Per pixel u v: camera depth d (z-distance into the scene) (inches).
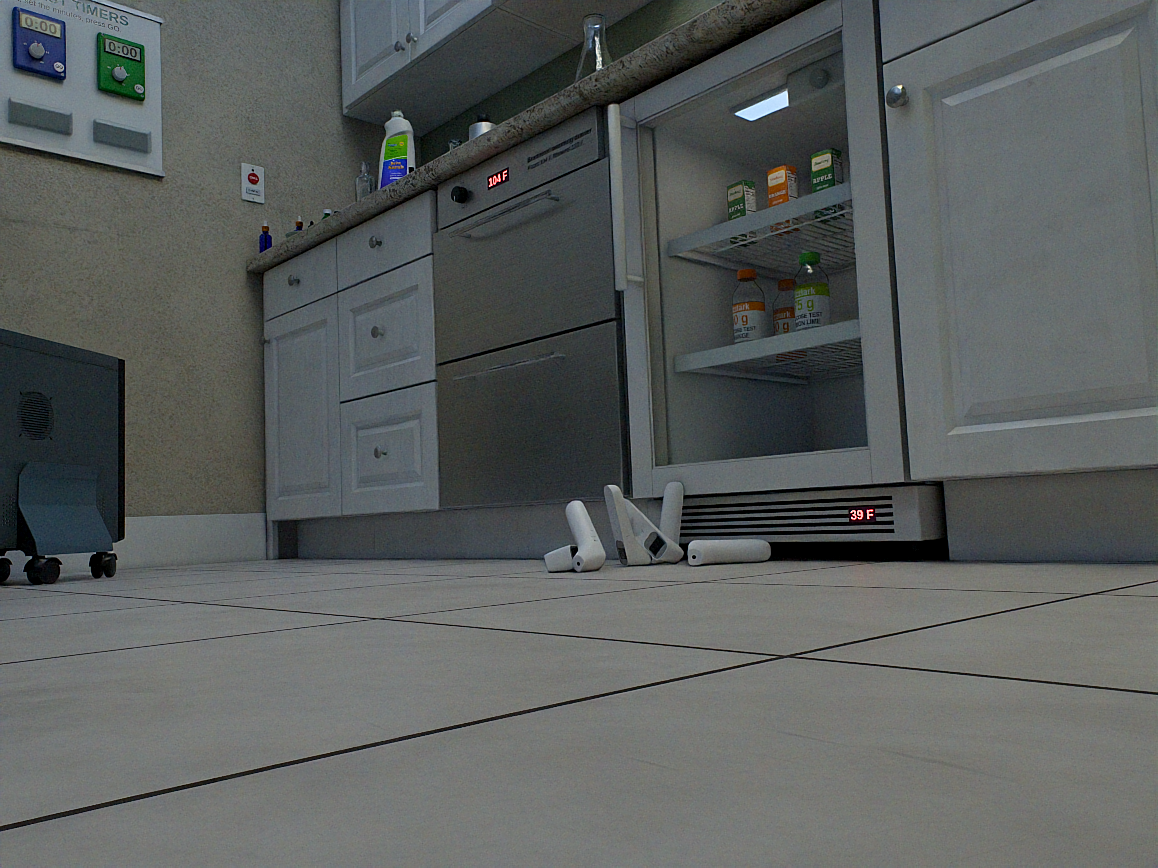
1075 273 46.68
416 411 89.51
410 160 97.45
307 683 19.70
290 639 27.90
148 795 11.75
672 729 14.00
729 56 63.41
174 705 17.89
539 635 26.17
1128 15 45.62
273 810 10.84
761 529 61.89
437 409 87.14
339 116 126.17
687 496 68.20
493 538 85.16
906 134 53.41
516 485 78.08
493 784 11.47
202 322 111.30
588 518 59.32
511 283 79.39
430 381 88.48
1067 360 46.81
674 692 16.92
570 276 73.95
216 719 16.33
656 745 13.07
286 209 119.77
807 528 59.32
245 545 111.62
